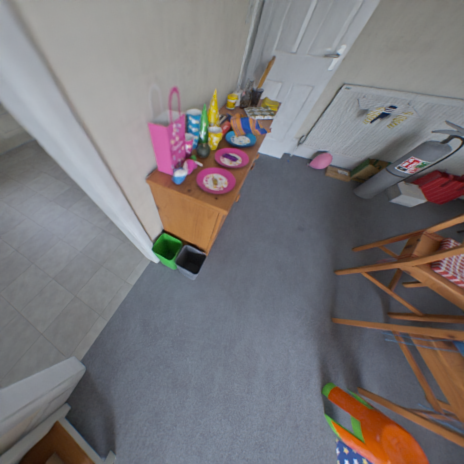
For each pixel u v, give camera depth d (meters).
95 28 0.288
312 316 1.050
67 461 0.649
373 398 0.781
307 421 0.786
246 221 1.503
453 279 0.745
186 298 1.108
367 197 1.669
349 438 0.686
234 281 1.178
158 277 1.191
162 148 0.523
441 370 0.599
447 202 1.668
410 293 1.138
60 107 0.281
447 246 0.834
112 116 0.392
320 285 1.166
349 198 1.692
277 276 1.202
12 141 2.166
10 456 0.542
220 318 1.039
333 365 0.908
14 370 0.886
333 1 1.089
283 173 1.932
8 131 2.063
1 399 0.539
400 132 1.503
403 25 1.136
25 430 0.627
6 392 0.566
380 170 1.630
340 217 1.540
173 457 0.720
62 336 0.977
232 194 0.555
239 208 1.597
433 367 0.619
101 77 0.332
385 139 1.585
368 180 1.619
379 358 0.928
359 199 1.684
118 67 0.354
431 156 1.216
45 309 1.062
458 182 1.459
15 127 2.104
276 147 2.022
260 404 0.818
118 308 1.069
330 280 1.188
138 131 0.490
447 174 1.554
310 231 1.442
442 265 0.773
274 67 1.469
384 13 1.135
